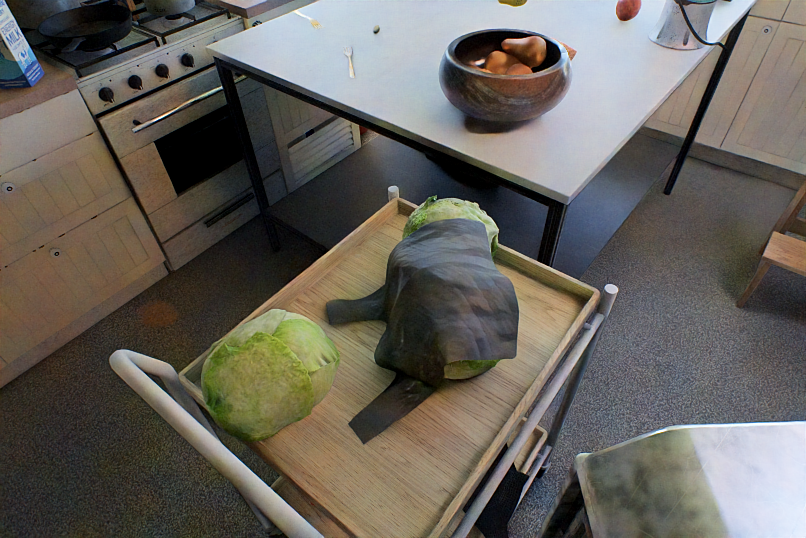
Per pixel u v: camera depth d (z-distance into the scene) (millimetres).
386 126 1193
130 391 1657
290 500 1173
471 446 714
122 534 1355
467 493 641
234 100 1628
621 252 2047
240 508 1394
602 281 1941
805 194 1638
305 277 916
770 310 1824
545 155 1070
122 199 1677
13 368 1681
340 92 1286
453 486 676
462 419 743
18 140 1369
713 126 2302
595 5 1658
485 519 1102
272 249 2109
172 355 1752
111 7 1607
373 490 675
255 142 2004
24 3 1546
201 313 1879
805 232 1870
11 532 1365
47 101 1384
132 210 1722
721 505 451
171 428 1563
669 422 1537
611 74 1318
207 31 1680
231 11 1782
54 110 1407
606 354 1711
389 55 1431
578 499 651
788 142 2157
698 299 1867
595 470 538
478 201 1936
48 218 1516
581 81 1295
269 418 637
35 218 1487
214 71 1732
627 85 1275
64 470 1480
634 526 484
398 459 703
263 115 1979
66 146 1471
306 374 653
